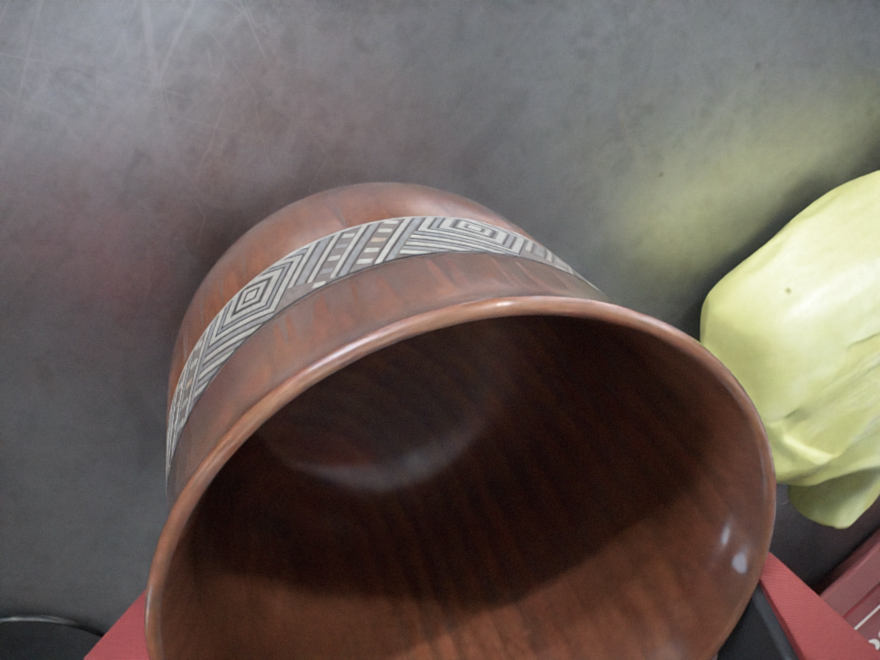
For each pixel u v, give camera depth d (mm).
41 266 164
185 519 104
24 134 154
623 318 108
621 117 182
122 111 157
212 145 164
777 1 180
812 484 197
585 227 191
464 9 165
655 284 201
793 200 201
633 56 178
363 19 162
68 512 187
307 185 172
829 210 189
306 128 167
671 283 202
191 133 162
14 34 147
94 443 182
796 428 188
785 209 202
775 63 186
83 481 185
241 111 163
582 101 179
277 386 102
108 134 158
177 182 165
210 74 159
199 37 155
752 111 189
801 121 193
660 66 180
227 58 158
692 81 183
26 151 155
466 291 112
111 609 199
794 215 203
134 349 176
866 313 178
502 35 169
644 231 195
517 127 178
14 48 148
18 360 171
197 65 157
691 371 118
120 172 161
